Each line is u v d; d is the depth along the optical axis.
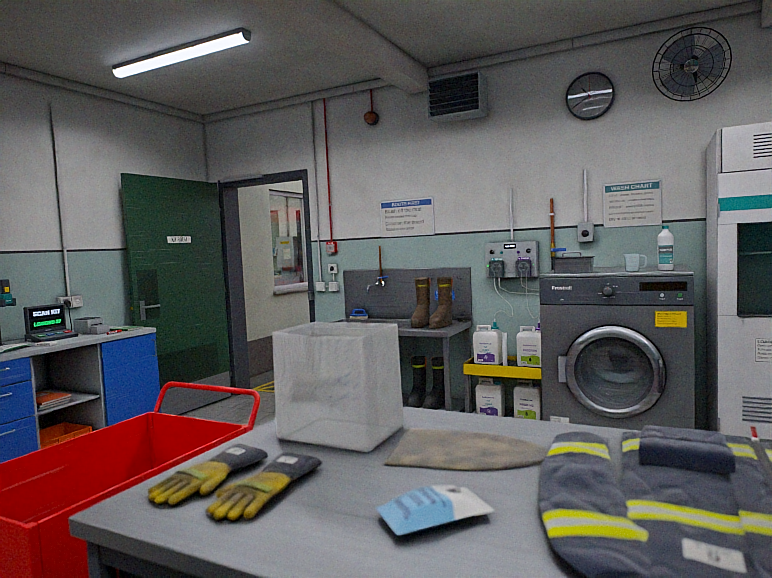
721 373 2.887
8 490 1.757
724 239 2.830
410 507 1.025
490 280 4.157
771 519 0.931
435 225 4.325
